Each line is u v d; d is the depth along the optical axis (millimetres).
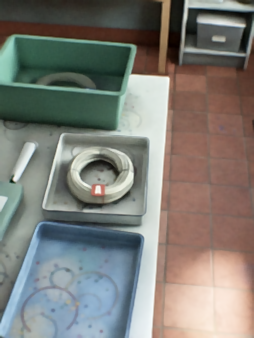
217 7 3048
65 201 1283
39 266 1132
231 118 2932
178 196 2451
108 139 1436
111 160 1369
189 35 3421
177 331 1917
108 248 1174
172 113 2957
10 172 1336
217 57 3312
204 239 2256
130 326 988
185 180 2537
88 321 1033
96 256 1156
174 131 2832
